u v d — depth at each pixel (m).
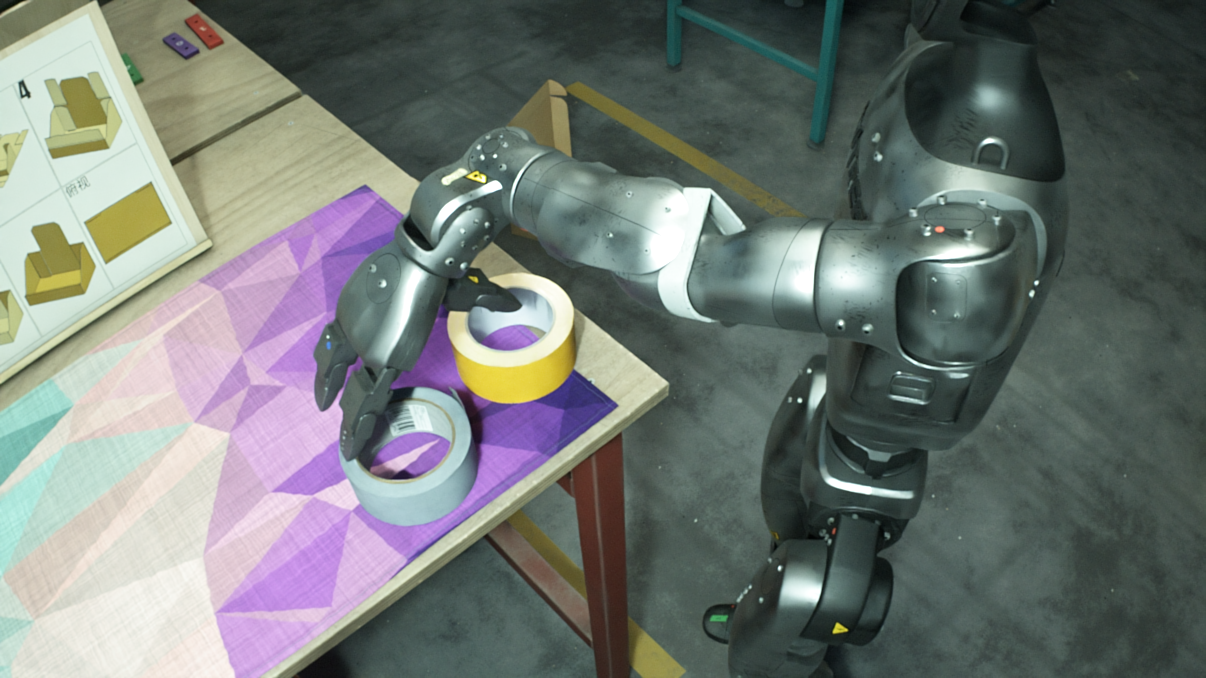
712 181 2.239
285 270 0.905
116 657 0.618
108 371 0.819
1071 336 1.865
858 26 2.793
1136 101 2.544
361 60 2.723
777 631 0.784
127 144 0.856
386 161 1.026
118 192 0.861
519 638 1.459
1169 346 1.835
